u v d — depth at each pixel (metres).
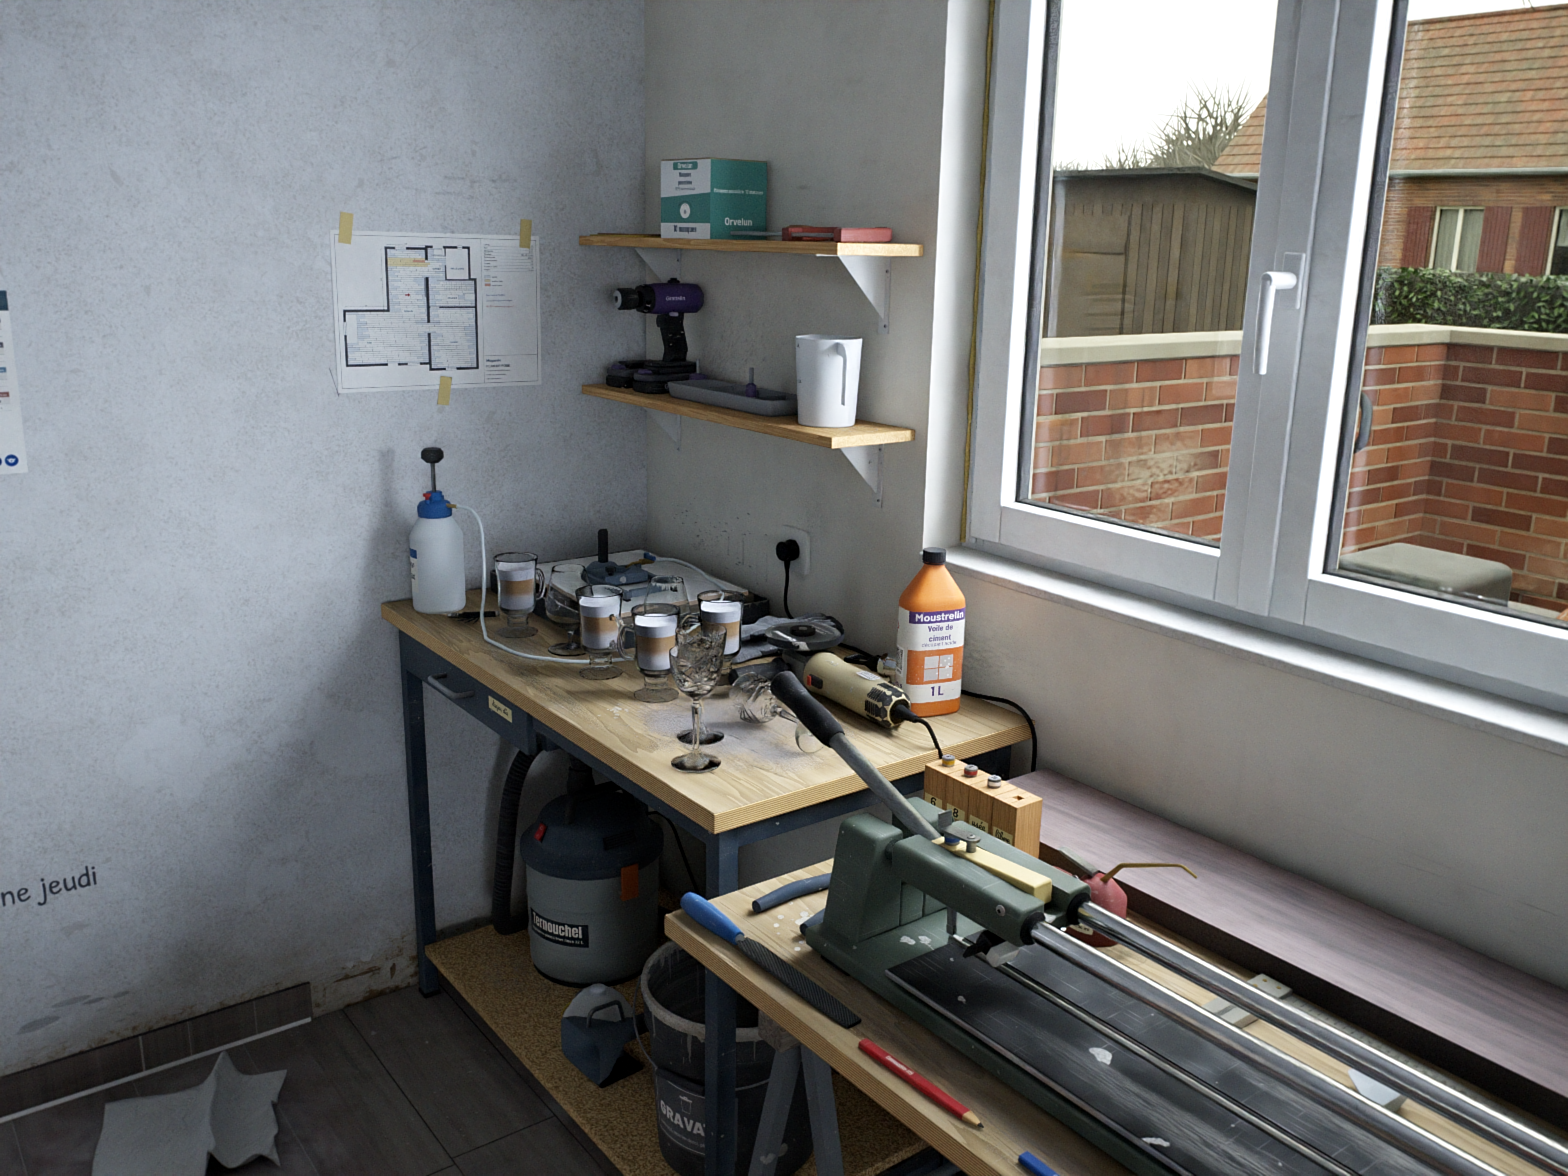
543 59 2.563
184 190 2.228
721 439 2.659
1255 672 1.733
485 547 2.713
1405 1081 1.093
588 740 1.939
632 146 2.720
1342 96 1.599
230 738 2.477
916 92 2.085
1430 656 1.607
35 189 2.096
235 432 2.364
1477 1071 1.313
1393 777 1.597
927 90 2.065
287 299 2.369
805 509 2.467
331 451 2.477
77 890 2.367
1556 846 1.452
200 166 2.235
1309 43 1.611
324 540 2.505
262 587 2.453
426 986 2.770
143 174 2.186
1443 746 1.541
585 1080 2.320
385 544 2.581
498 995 2.571
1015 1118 1.255
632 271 2.782
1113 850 1.734
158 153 2.192
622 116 2.692
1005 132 2.035
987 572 2.091
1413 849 1.589
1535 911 1.481
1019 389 2.121
